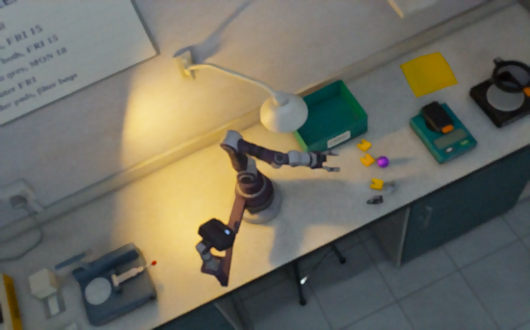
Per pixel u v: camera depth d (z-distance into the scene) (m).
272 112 1.615
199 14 1.632
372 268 2.678
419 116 2.010
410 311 2.552
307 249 1.877
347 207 1.929
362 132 2.052
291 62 1.987
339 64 2.117
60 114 1.716
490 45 2.168
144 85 1.769
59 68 1.559
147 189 2.095
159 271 1.924
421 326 2.512
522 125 1.976
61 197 2.048
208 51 1.769
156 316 1.847
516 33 2.176
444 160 1.926
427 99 2.093
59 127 1.759
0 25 1.378
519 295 2.510
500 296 2.521
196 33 1.687
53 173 1.923
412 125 2.016
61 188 2.006
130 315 1.863
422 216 2.149
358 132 2.038
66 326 1.880
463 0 2.125
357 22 1.964
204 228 1.472
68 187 2.019
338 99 2.153
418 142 2.009
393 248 2.542
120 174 2.064
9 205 1.888
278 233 1.923
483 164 1.927
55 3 1.393
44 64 1.527
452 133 1.954
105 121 1.825
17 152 1.769
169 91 1.840
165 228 2.002
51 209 2.046
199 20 1.651
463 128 1.958
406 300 2.579
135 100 1.806
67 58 1.544
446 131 1.923
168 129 1.995
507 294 2.520
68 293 1.938
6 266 2.030
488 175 2.091
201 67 1.679
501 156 1.930
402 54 2.205
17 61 1.482
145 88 1.782
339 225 1.901
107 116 1.811
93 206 2.097
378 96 2.135
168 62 1.733
